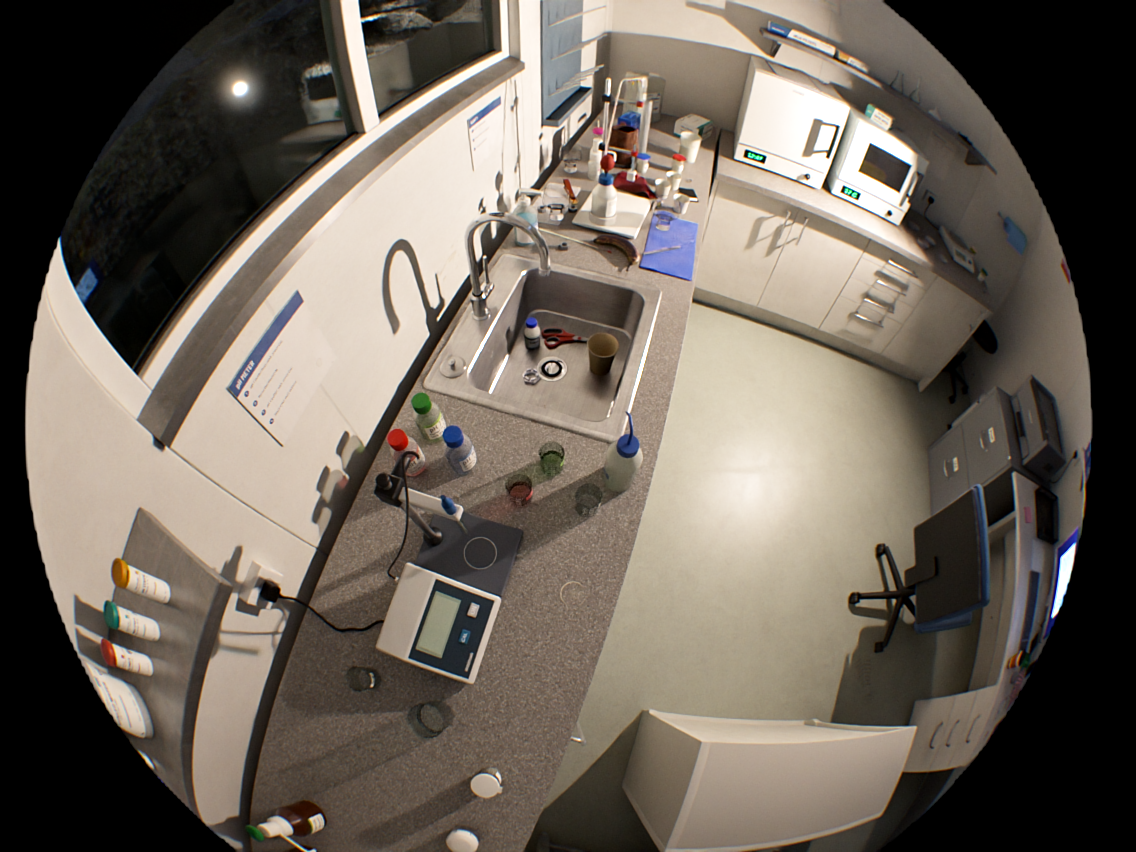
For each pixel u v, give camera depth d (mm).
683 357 2298
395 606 781
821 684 1480
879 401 2192
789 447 2047
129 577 286
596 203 1331
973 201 1465
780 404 2168
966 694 947
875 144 1325
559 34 1197
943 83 919
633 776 1226
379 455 1014
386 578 875
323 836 539
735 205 1824
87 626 248
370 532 923
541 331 1414
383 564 890
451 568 873
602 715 1481
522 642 821
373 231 810
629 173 1339
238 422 604
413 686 765
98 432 317
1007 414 1335
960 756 651
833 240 1743
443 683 773
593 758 1389
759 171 1723
